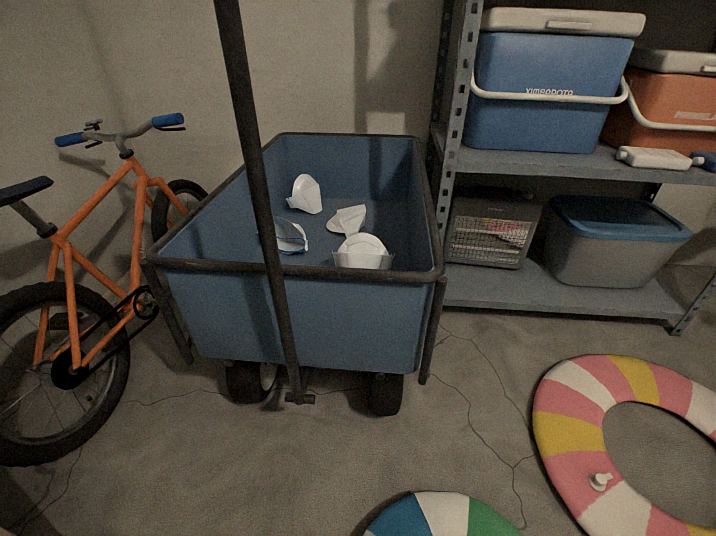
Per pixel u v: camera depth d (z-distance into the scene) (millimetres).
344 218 1061
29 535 641
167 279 574
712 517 667
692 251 1402
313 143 1192
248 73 321
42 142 991
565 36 748
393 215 1196
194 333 649
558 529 664
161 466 765
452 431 841
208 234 723
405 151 1178
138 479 740
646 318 1167
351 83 1162
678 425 840
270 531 666
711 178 792
